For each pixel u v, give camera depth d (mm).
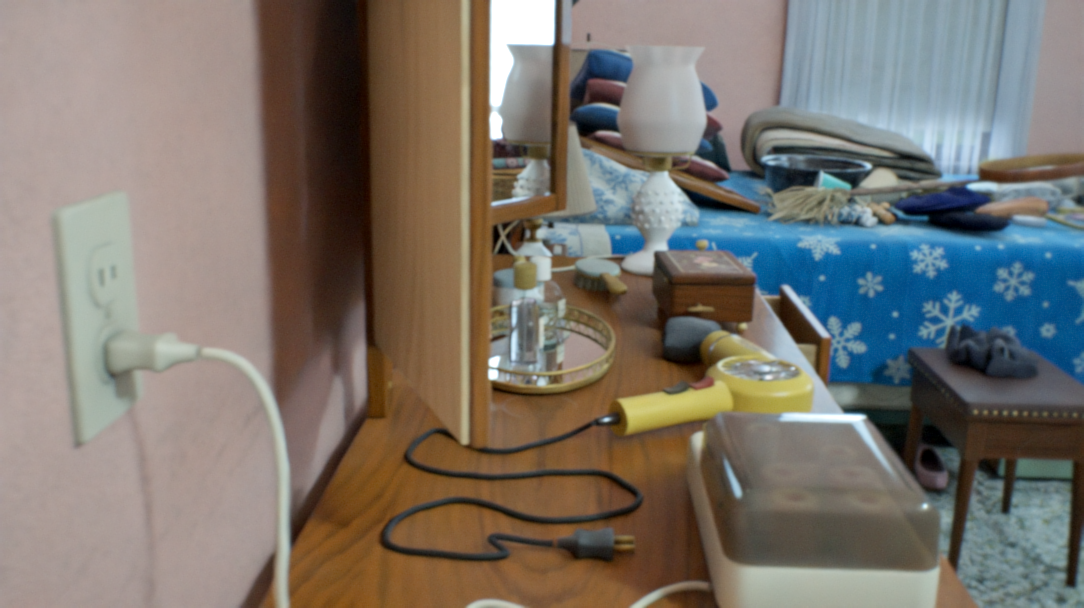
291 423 880
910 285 2608
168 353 512
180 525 635
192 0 631
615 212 2774
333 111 999
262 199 782
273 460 830
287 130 844
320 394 978
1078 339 2621
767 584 680
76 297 483
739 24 4397
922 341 2636
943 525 2515
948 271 2602
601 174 2821
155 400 592
